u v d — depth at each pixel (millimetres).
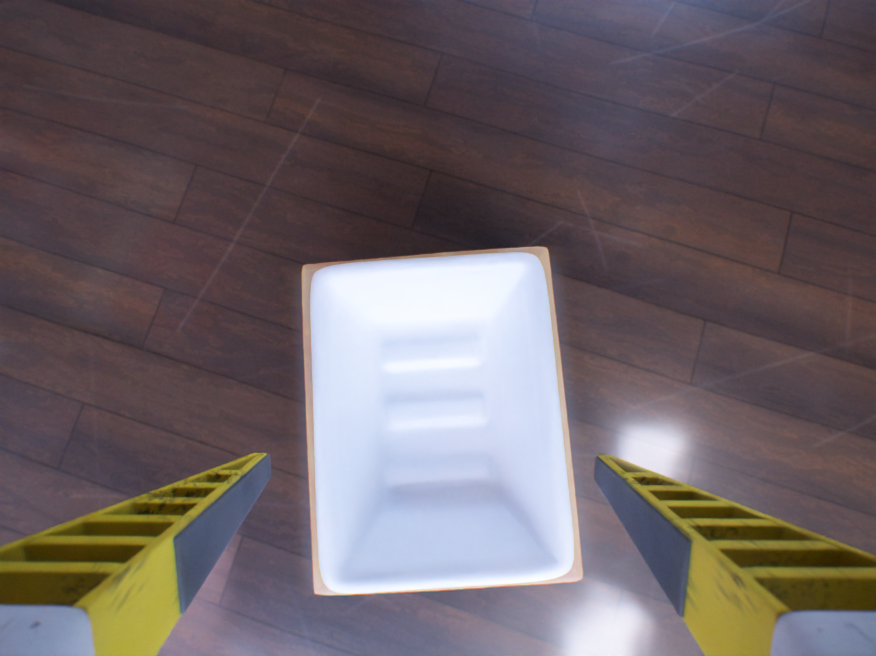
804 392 197
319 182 215
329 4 227
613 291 205
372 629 189
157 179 216
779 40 219
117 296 209
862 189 208
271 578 192
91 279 211
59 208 216
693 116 215
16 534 197
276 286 208
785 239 206
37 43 227
